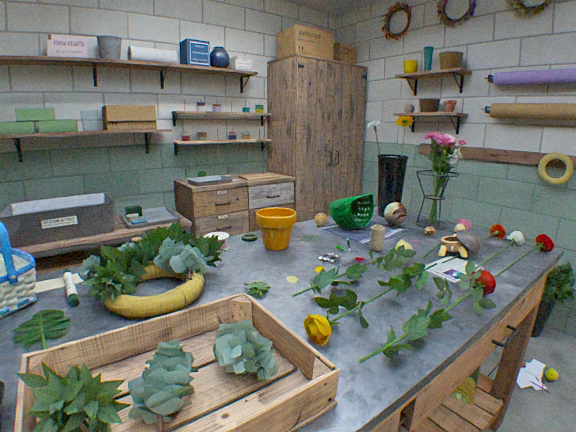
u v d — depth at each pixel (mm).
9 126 1764
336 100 2924
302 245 1182
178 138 2629
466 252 1038
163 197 2656
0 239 612
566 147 1878
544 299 1776
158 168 2583
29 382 367
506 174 2218
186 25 2461
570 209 1907
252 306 660
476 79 2281
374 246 1119
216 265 999
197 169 2784
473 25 2221
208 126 2762
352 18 3136
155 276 887
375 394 504
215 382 515
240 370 480
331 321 653
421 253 1110
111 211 2002
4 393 453
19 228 1697
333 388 467
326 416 462
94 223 1953
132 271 785
